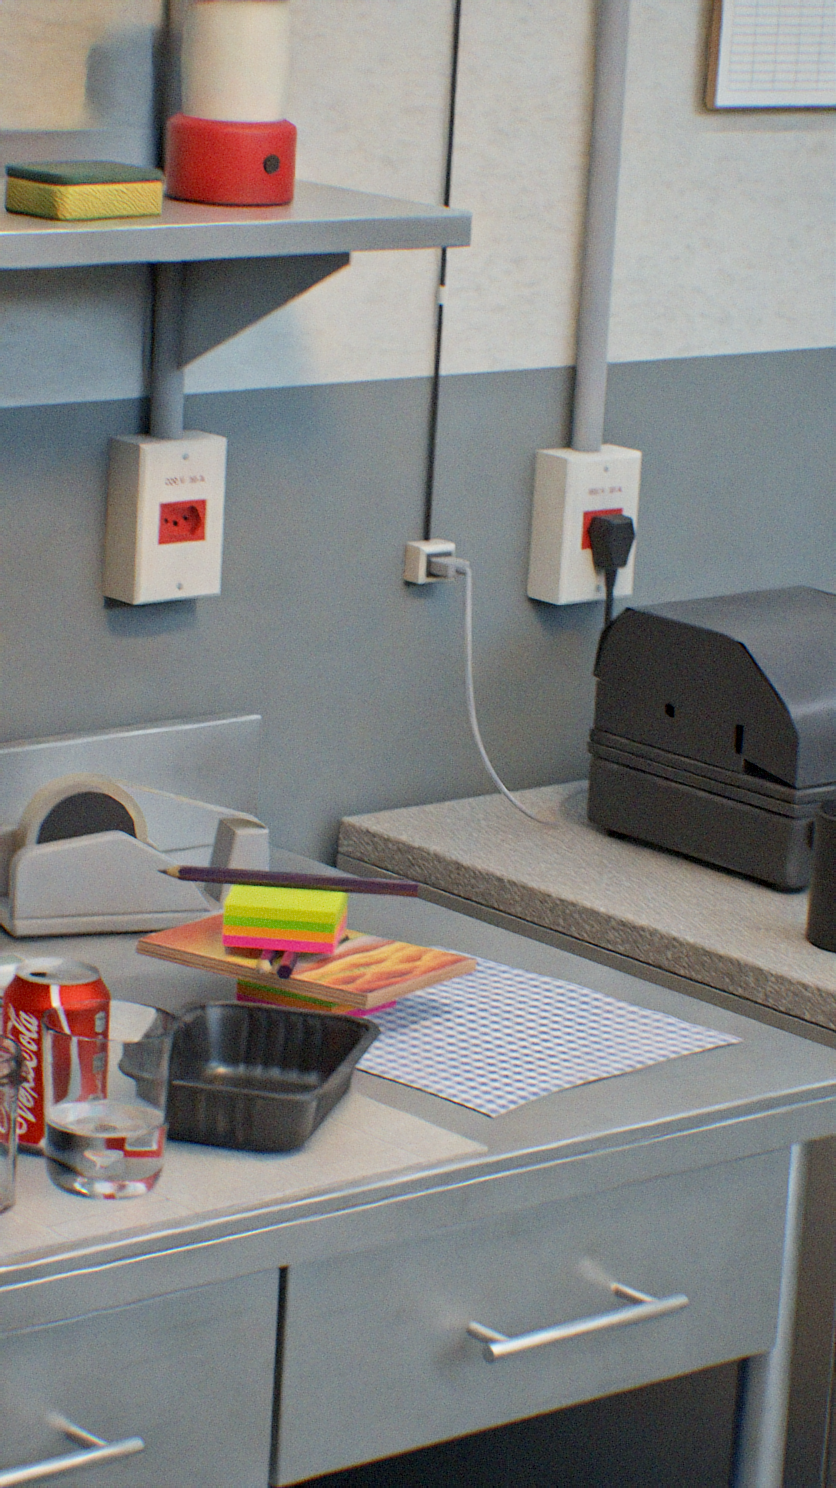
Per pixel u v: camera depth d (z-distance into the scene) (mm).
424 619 3600
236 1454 2672
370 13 3430
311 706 3539
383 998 2945
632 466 3660
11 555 3311
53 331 3294
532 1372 2827
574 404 3646
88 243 2971
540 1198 2787
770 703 3385
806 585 3890
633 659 3495
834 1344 3194
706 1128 2876
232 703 3484
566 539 3630
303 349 3457
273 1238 2643
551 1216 2809
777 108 3724
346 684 3559
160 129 3312
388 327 3509
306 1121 2723
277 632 3499
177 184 3149
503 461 3621
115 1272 2567
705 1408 3303
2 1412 2543
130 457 3333
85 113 3271
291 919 2985
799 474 3855
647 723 3491
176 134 3145
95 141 3275
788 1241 3002
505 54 3530
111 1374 2592
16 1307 2523
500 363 3596
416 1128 2791
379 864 3524
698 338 3739
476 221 3547
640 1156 2839
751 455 3810
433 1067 2922
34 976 2695
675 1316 2906
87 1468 2536
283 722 3523
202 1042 2869
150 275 3336
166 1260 2591
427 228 3166
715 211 3721
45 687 3359
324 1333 2699
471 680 3530
